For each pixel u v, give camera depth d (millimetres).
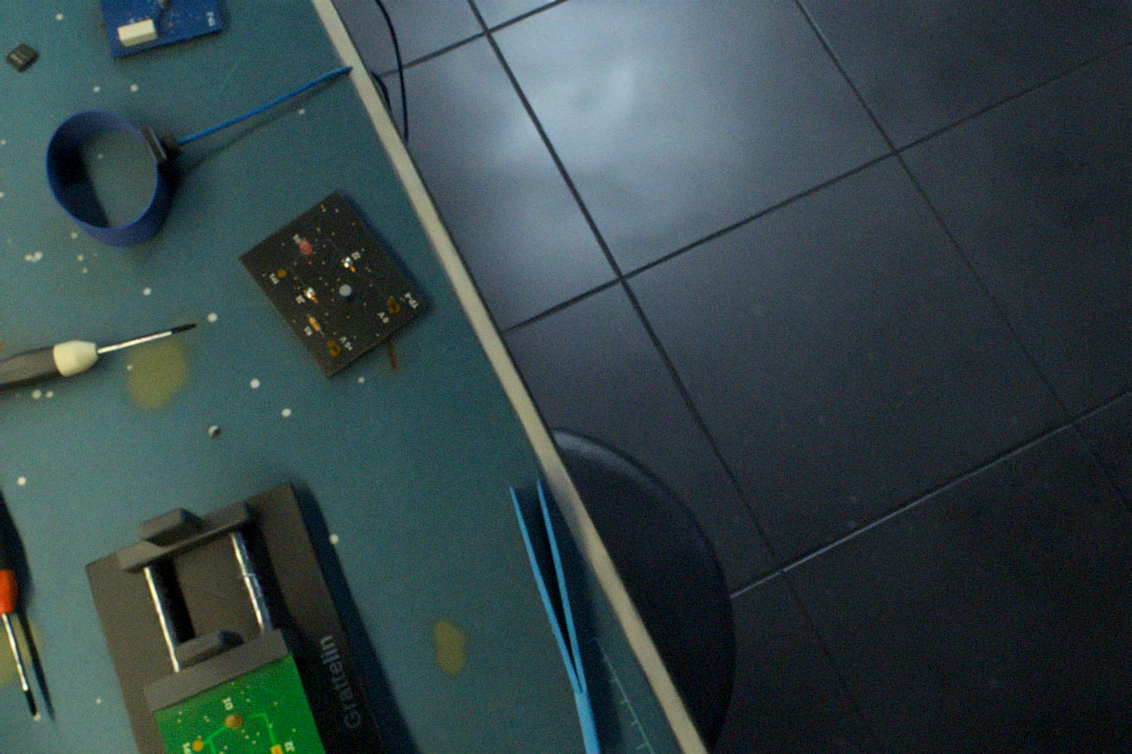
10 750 470
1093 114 1573
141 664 471
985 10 1627
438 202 1541
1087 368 1459
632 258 1512
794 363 1465
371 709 465
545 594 478
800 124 1572
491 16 1631
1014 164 1550
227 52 572
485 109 1584
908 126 1570
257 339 525
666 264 1509
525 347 1475
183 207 546
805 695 1338
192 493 502
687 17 1628
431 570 491
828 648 1354
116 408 515
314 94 564
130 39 564
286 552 485
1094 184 1540
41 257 538
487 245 1520
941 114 1575
